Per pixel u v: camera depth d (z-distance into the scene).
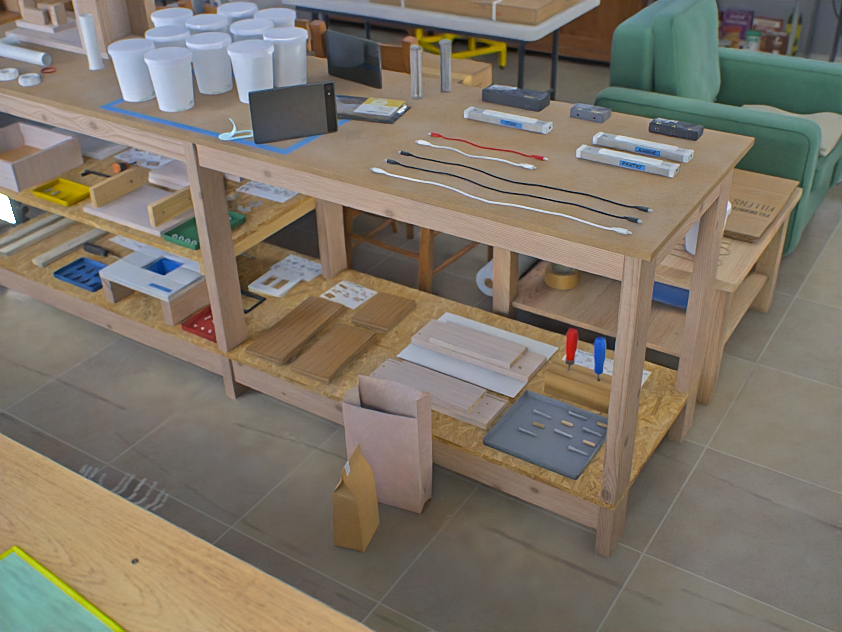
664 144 2.142
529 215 1.909
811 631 2.072
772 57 3.526
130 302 2.997
